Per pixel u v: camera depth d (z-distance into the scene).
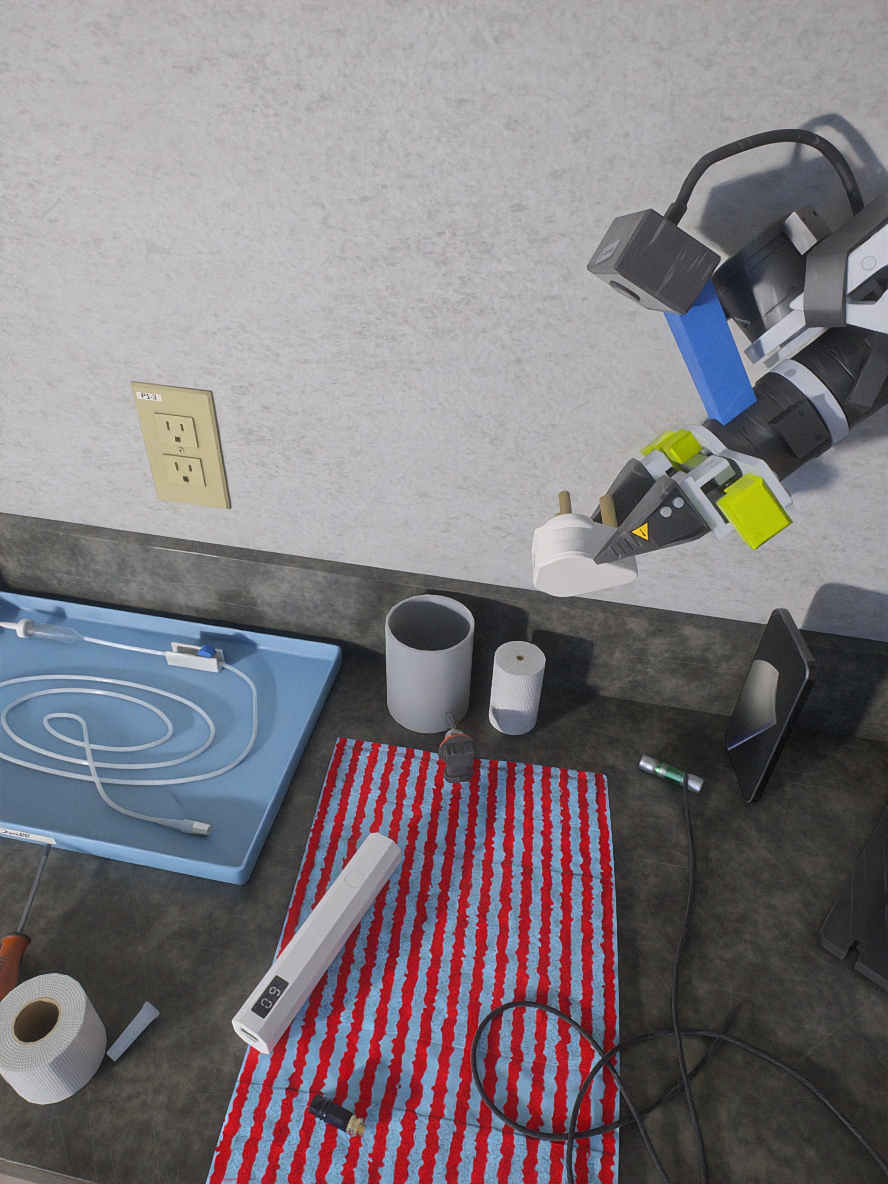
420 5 0.455
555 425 0.601
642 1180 0.447
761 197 0.482
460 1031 0.501
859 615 0.654
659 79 0.455
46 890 0.571
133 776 0.648
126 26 0.491
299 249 0.556
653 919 0.570
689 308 0.400
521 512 0.656
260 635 0.761
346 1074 0.480
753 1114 0.475
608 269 0.403
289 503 0.696
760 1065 0.496
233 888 0.577
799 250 0.421
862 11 0.420
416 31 0.463
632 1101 0.471
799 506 0.604
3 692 0.716
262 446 0.665
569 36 0.451
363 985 0.522
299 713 0.708
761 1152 0.459
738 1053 0.501
